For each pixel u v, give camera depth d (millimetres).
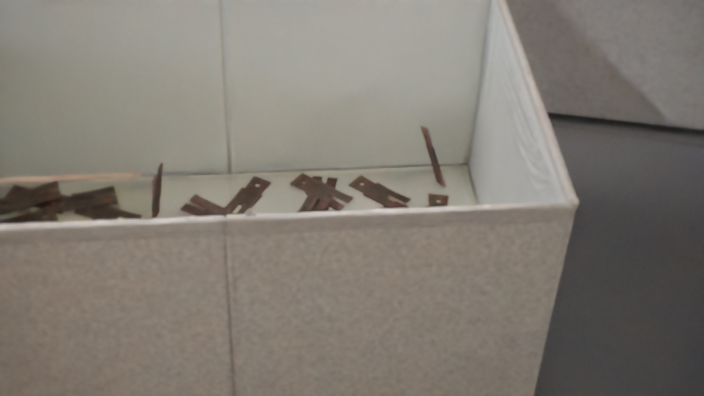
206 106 1007
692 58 1072
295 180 1054
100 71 971
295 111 1021
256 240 739
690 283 985
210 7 938
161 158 1042
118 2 926
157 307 773
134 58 965
